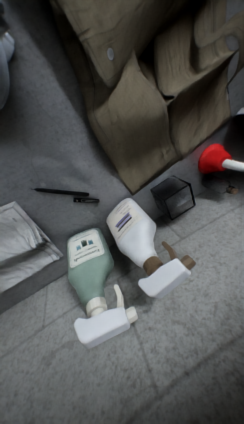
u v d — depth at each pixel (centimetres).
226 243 40.1
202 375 27.2
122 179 42.9
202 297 33.9
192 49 35.2
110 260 37.3
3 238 39.7
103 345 34.5
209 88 39.6
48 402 32.4
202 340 29.6
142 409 27.3
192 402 26.0
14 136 32.1
